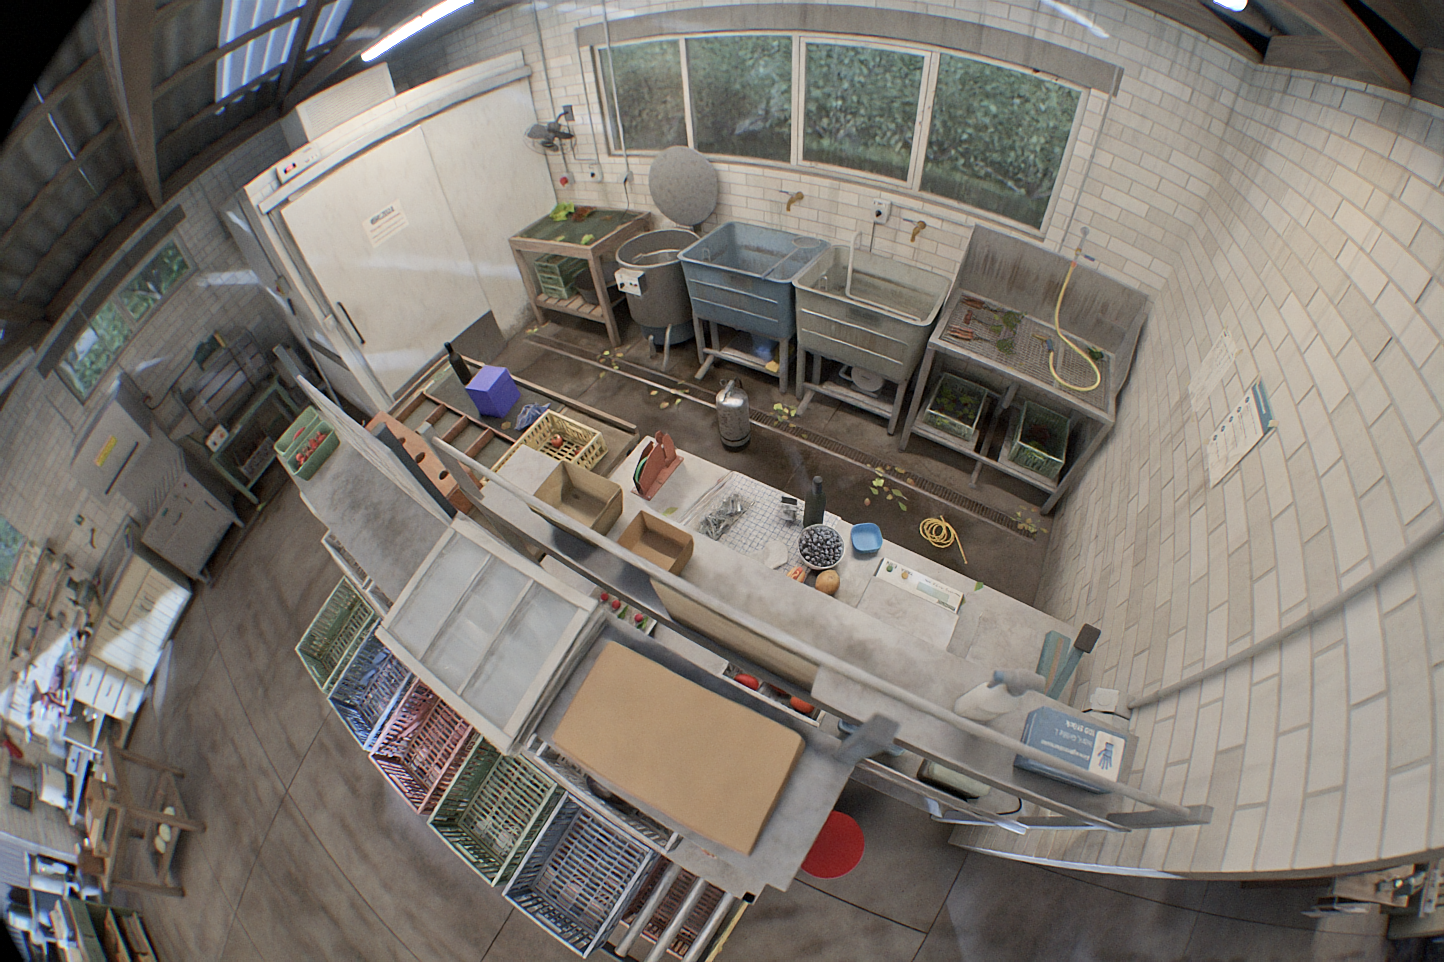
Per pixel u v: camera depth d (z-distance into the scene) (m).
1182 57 0.908
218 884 1.186
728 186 2.662
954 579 1.545
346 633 1.537
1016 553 2.591
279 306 2.434
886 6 1.380
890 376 2.610
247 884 1.282
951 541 2.621
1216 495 1.018
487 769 1.296
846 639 0.984
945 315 2.342
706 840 0.651
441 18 1.861
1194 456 1.206
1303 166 0.592
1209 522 1.019
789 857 0.639
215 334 2.025
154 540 1.731
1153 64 1.020
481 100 2.121
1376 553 0.397
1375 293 0.406
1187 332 1.450
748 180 2.571
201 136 1.005
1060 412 2.824
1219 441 1.058
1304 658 0.516
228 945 0.957
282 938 1.174
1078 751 0.780
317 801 1.713
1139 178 1.498
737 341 3.241
